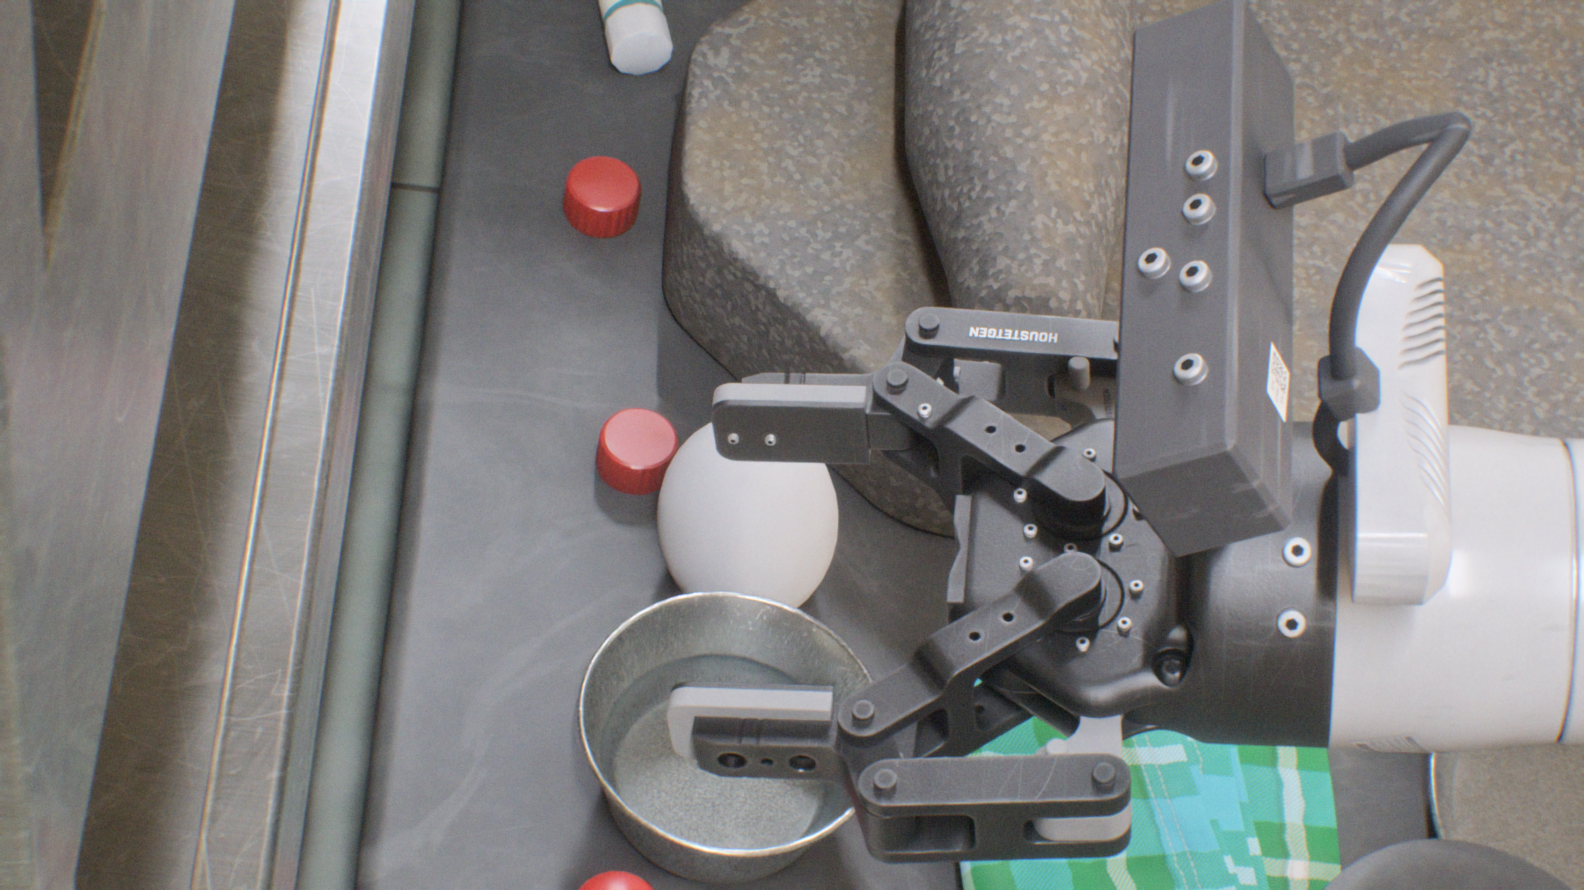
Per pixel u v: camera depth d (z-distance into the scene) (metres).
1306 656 0.723
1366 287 0.714
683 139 1.210
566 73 1.305
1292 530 0.723
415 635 1.134
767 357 1.196
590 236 1.255
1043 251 1.106
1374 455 0.685
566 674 1.134
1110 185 1.135
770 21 1.248
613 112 1.296
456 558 1.156
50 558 0.378
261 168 0.816
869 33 1.252
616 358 1.221
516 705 1.123
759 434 0.798
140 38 0.430
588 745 1.064
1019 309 1.101
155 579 0.738
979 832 0.722
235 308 0.788
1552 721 0.730
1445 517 0.679
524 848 1.090
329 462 0.668
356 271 0.699
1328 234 1.226
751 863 1.067
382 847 1.082
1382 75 1.282
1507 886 1.039
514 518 1.170
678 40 1.325
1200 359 0.635
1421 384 0.697
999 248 1.110
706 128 1.210
